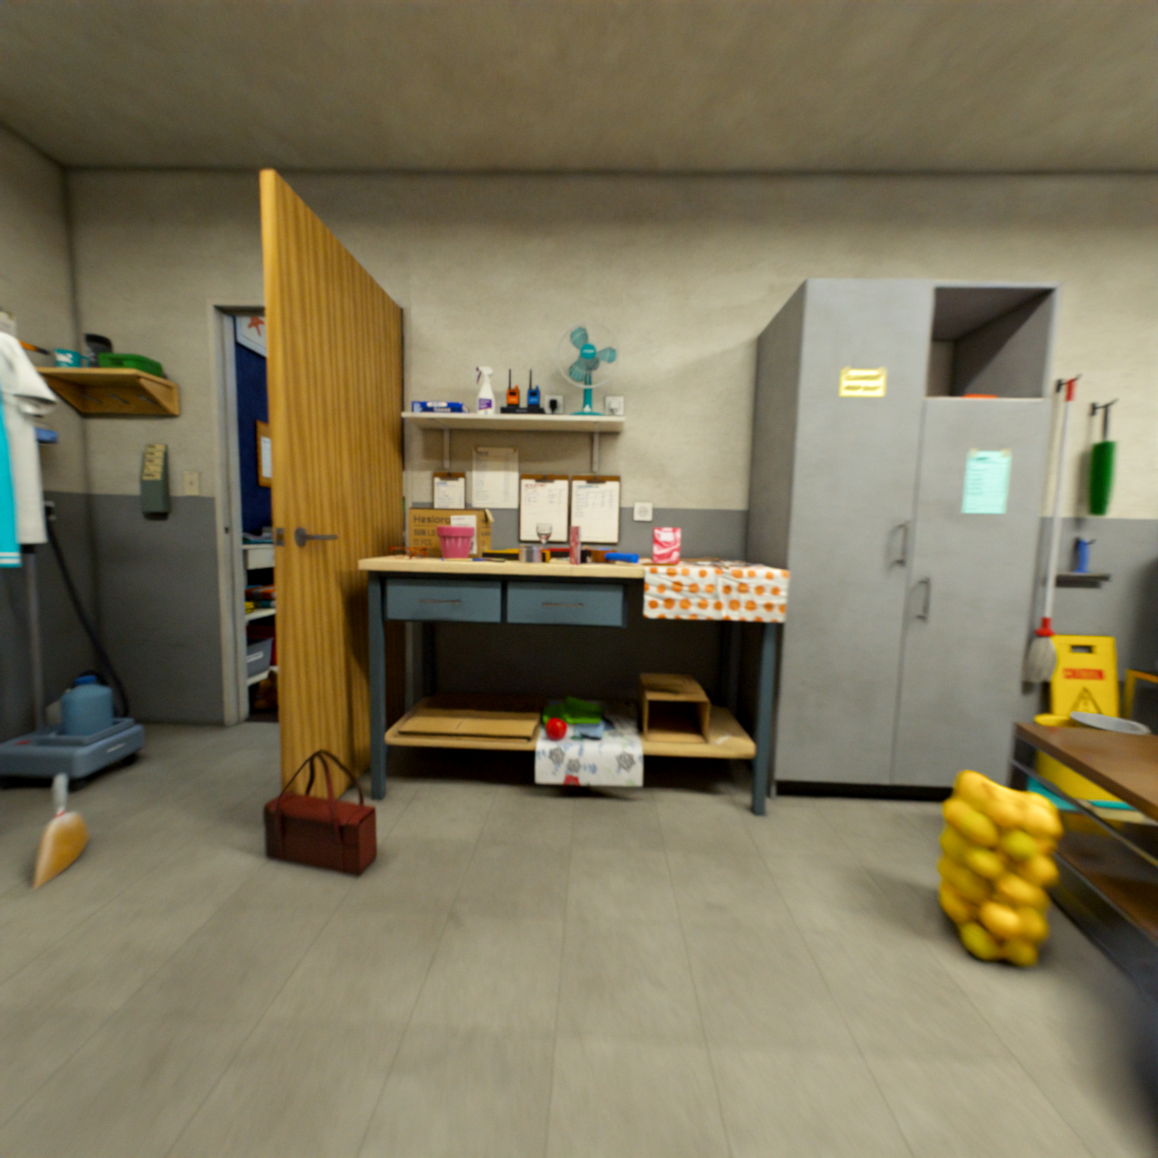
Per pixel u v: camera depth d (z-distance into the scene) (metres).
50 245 2.238
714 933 1.289
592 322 2.095
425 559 1.881
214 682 2.499
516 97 1.848
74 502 2.364
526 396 2.323
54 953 1.188
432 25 1.595
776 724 1.911
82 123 2.034
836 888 1.467
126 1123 0.859
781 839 1.695
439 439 2.354
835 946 1.260
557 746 1.892
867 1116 0.895
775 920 1.338
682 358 2.286
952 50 1.637
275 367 1.475
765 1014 1.077
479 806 1.847
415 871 1.492
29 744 1.892
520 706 2.211
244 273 2.310
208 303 2.324
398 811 1.802
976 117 1.891
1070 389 2.184
